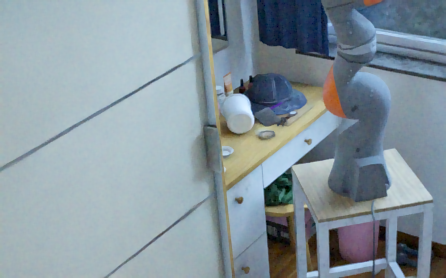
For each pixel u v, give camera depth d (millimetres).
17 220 1993
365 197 2894
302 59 3655
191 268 2671
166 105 2379
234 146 3192
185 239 2607
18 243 2011
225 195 2687
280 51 3713
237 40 3630
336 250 3777
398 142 3524
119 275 2370
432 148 3426
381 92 2778
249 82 3643
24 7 1865
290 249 3820
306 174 3107
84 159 2145
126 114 2244
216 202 2707
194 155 2548
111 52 2141
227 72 3620
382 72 3420
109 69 2149
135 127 2287
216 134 2533
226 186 2931
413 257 3667
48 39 1949
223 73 3597
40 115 1982
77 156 2121
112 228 2299
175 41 2349
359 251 3630
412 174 3032
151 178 2396
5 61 1855
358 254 3640
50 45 1959
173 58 2358
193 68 2447
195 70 2457
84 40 2050
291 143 3285
